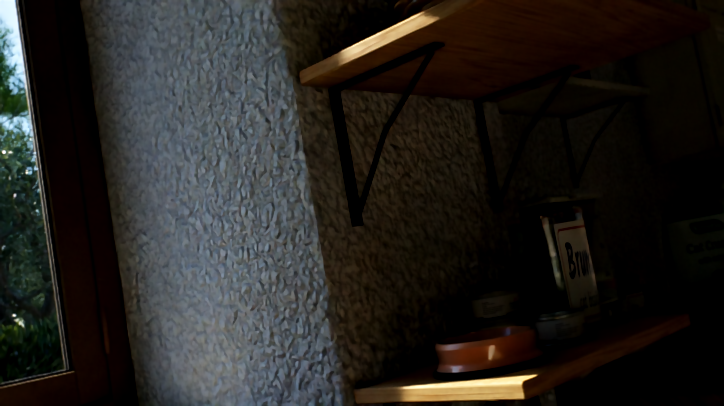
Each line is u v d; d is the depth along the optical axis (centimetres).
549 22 83.8
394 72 92.9
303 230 91.1
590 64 107.6
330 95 94.6
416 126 106.6
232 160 99.8
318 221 89.9
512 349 80.0
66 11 123.3
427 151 107.5
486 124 119.7
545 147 178.6
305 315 91.8
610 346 85.8
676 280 179.7
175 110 108.4
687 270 177.3
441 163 109.3
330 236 90.7
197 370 108.1
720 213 184.6
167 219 111.2
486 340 79.9
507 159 122.1
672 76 213.3
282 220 93.7
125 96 117.5
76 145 120.3
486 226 114.4
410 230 101.5
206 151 103.7
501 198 115.9
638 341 90.9
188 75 105.6
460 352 80.7
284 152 92.7
